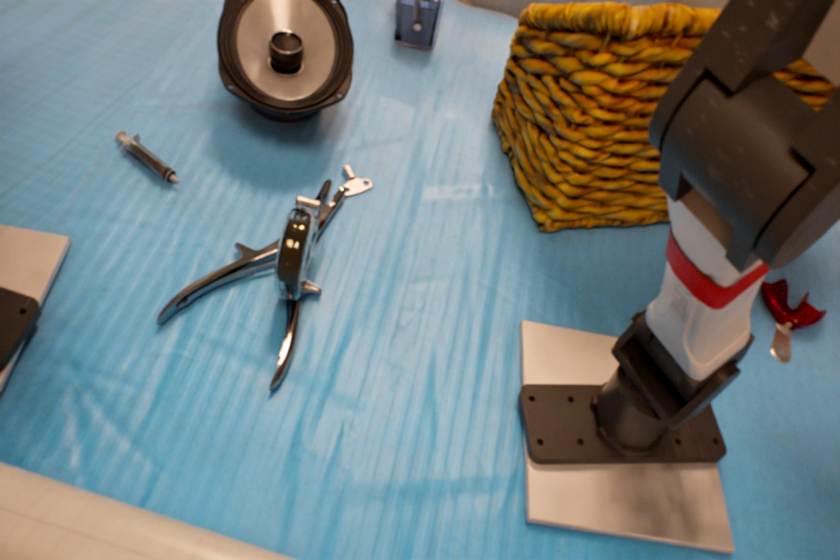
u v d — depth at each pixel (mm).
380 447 617
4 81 793
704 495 638
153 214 724
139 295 664
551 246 800
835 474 688
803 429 713
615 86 663
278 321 674
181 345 641
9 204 695
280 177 784
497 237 792
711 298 430
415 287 732
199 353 640
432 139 874
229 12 818
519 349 708
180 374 625
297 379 641
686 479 644
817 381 754
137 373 618
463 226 792
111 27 884
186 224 723
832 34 331
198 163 774
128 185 738
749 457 681
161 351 634
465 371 681
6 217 686
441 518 593
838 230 911
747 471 671
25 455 559
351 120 864
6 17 855
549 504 605
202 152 785
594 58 653
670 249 444
